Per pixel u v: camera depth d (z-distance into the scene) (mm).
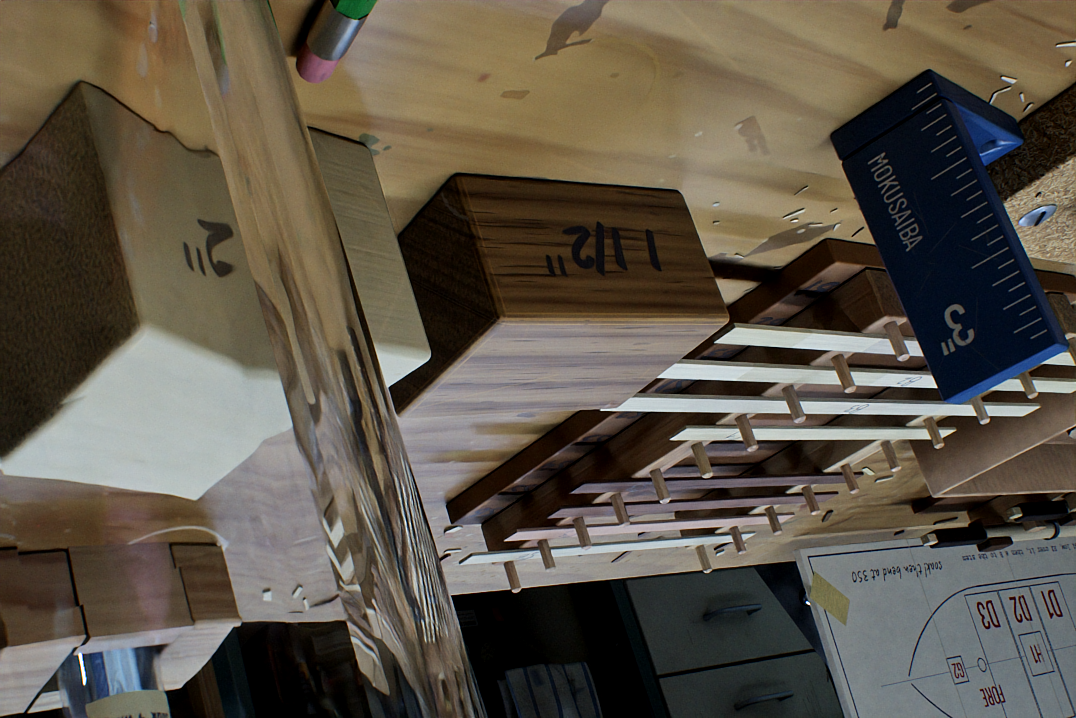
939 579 877
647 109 325
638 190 357
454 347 325
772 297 438
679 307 345
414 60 281
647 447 493
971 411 550
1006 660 889
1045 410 625
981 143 377
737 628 2591
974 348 334
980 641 879
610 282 335
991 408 555
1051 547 980
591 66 302
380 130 300
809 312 445
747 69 323
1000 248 333
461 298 323
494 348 324
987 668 873
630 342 346
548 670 2178
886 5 316
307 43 259
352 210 287
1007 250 331
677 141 343
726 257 415
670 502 539
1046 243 432
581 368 352
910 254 347
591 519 635
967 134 346
